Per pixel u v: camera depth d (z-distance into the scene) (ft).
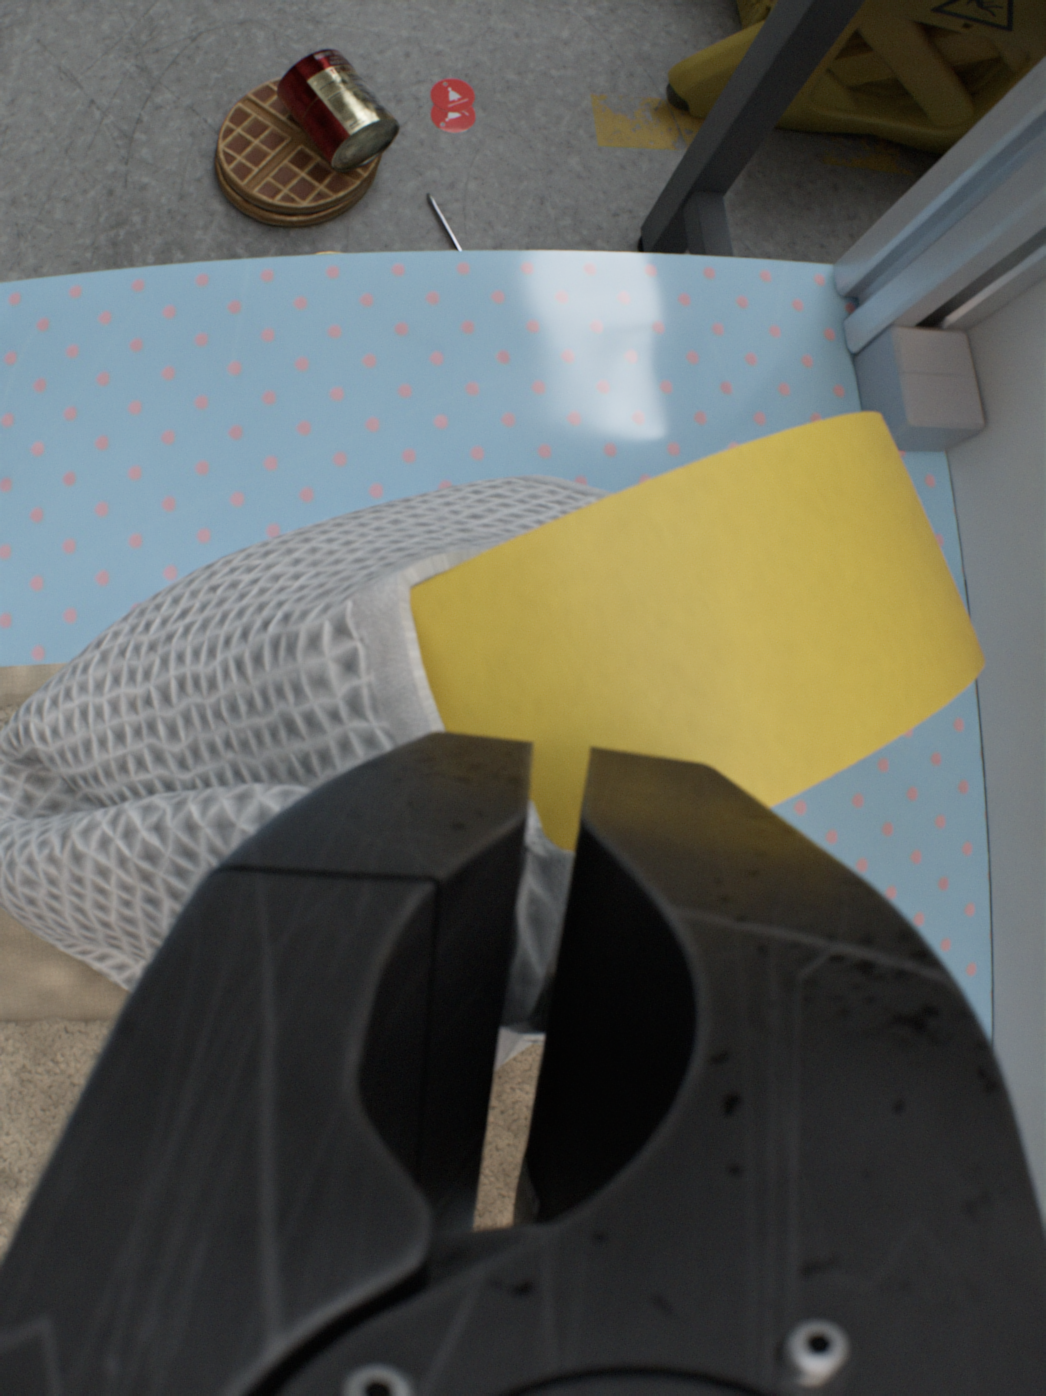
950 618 0.572
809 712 0.503
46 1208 0.181
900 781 0.986
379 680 0.521
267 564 0.698
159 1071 0.218
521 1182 0.435
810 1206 0.199
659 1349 0.168
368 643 0.523
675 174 3.288
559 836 0.512
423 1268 0.188
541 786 0.512
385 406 0.946
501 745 0.417
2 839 0.718
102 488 0.903
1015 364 0.889
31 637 0.883
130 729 0.697
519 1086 0.895
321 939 0.266
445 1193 0.397
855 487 0.543
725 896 0.306
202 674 0.645
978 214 0.759
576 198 3.730
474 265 0.970
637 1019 0.315
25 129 3.454
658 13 3.874
